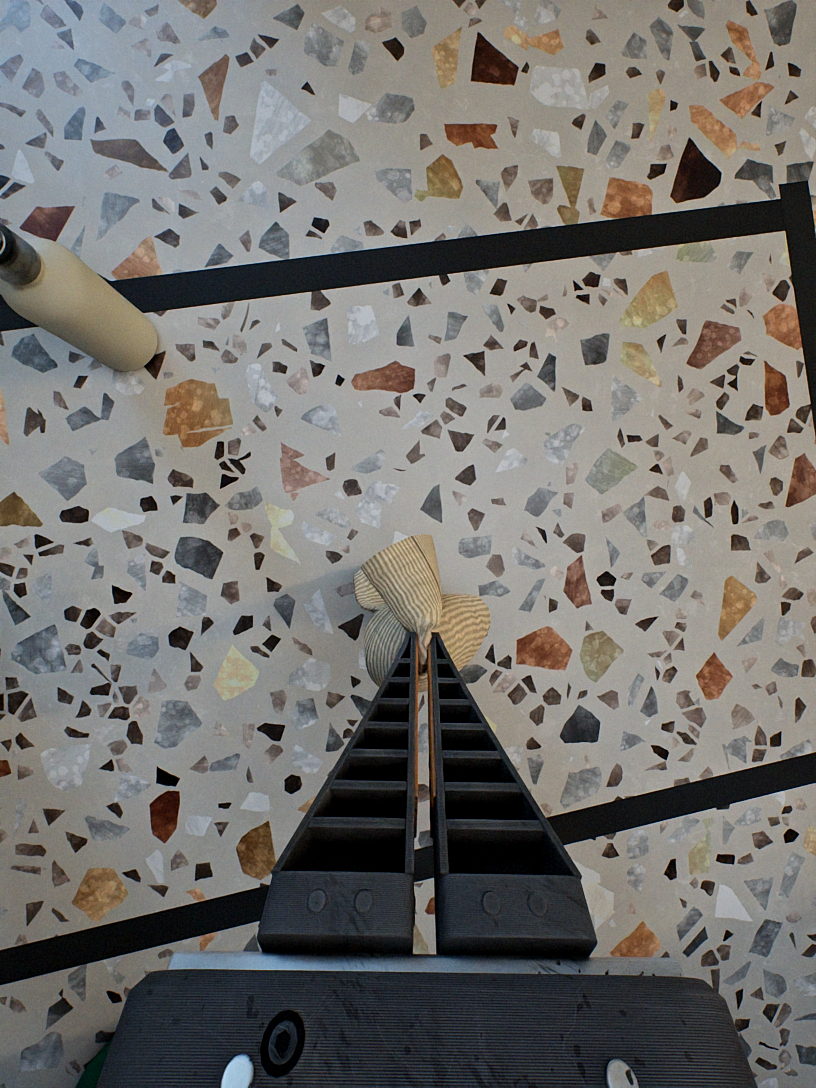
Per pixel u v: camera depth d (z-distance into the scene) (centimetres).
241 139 35.6
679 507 39.1
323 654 37.0
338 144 36.2
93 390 35.2
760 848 40.4
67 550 35.3
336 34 36.0
